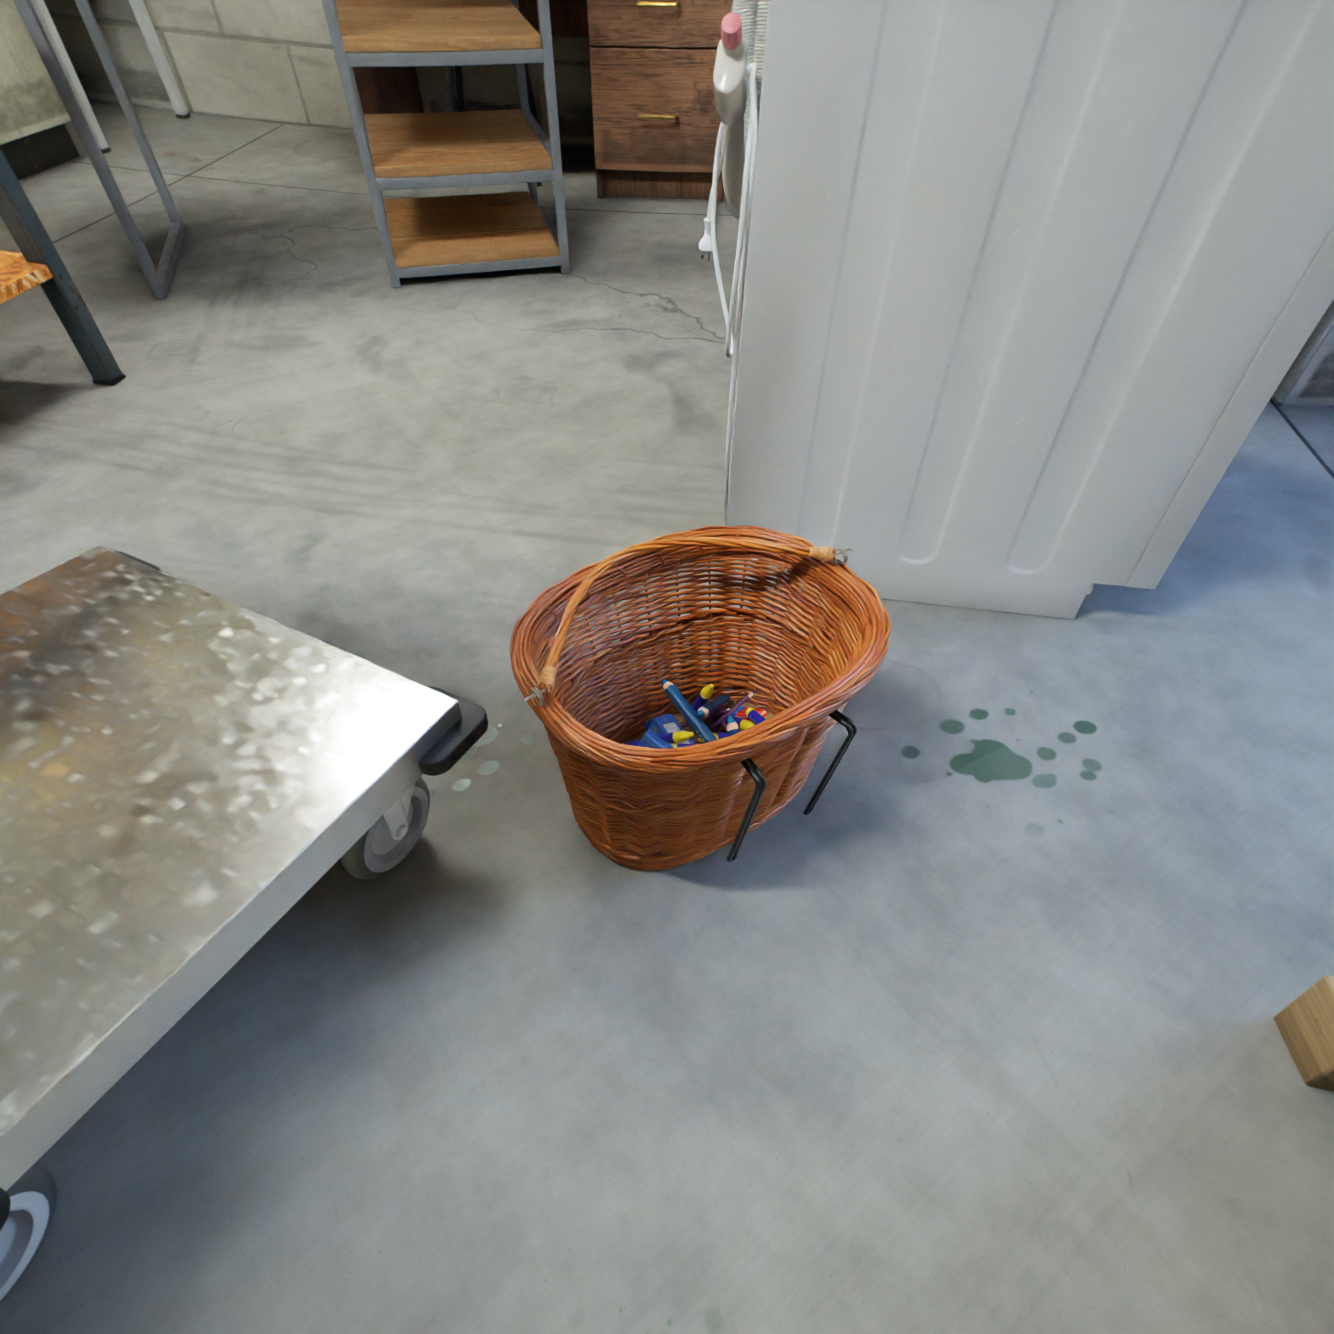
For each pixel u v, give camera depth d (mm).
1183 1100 787
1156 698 1139
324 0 1862
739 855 962
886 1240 708
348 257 2382
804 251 984
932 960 873
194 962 673
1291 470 1527
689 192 2748
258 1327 680
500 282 2269
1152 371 1005
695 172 2668
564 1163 745
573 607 860
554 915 910
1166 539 1142
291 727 837
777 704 1096
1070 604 1238
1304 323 951
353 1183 740
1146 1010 842
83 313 1734
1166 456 1068
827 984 854
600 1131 761
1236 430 1034
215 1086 799
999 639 1227
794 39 865
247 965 880
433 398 1798
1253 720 1110
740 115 957
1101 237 926
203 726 840
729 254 2406
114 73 2236
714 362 1918
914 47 855
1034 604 1250
